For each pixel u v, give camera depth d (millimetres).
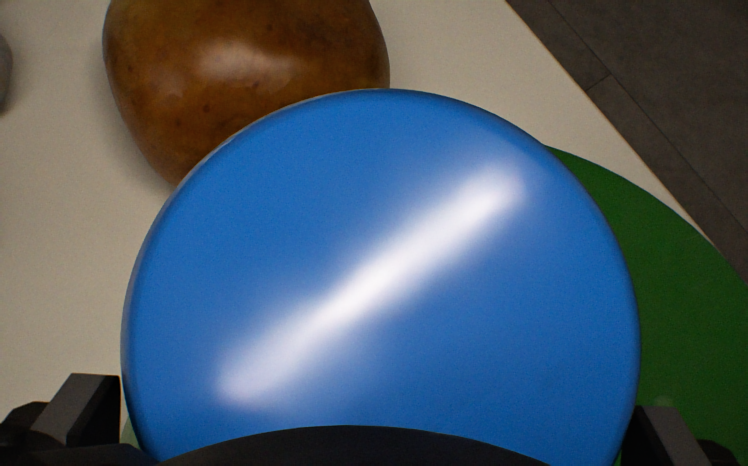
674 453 234
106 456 196
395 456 129
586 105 657
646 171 653
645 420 250
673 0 1621
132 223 594
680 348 525
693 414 518
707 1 1631
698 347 527
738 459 516
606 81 1568
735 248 1534
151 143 564
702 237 544
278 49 550
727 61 1610
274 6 557
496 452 135
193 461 134
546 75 658
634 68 1581
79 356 571
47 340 570
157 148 564
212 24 549
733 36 1623
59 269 581
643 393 516
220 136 556
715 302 535
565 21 1581
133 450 199
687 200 1541
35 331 571
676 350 525
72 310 577
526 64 657
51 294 577
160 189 601
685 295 533
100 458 196
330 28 566
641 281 531
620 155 652
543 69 658
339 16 570
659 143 1556
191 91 549
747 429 521
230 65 547
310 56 553
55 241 584
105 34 571
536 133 647
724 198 1551
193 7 551
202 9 550
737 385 526
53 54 610
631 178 650
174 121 555
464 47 653
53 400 242
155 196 599
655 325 526
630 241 536
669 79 1586
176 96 551
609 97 1562
